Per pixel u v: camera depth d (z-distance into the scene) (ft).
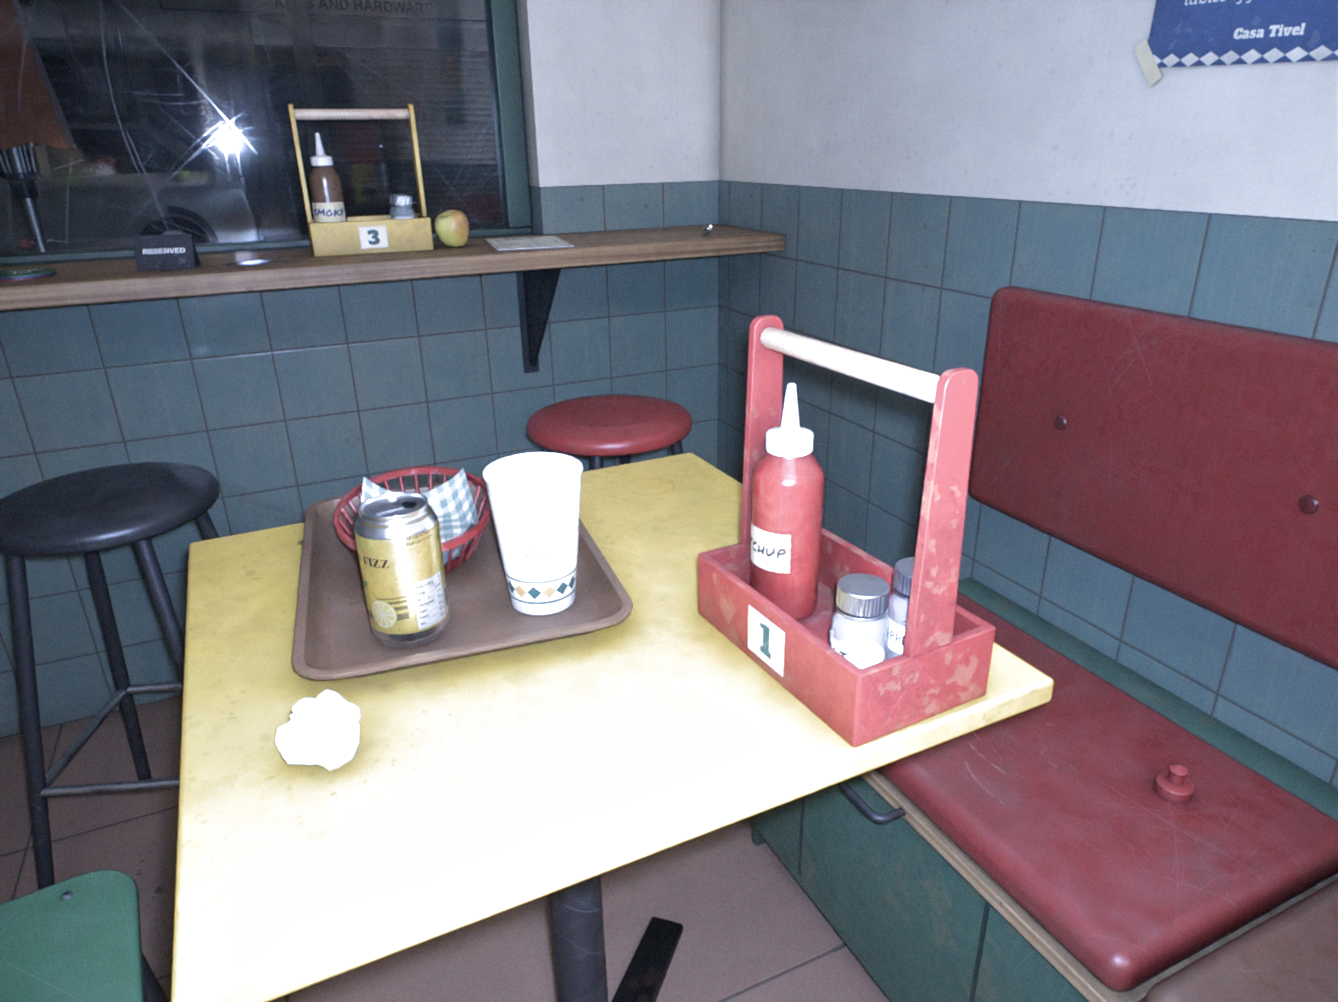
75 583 5.890
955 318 4.822
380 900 1.624
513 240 5.964
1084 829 3.000
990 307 4.366
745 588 2.315
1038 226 4.211
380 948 1.576
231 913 1.601
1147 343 3.604
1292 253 3.210
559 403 5.570
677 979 4.205
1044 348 4.085
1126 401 3.741
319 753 1.912
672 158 6.665
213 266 4.989
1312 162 3.098
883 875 3.695
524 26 5.995
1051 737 3.459
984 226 4.517
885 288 5.310
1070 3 3.846
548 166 6.290
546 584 2.514
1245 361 3.256
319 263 5.039
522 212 6.546
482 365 6.579
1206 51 3.351
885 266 5.274
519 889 1.676
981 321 4.652
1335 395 3.001
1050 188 4.111
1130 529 3.836
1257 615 3.387
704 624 2.529
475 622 2.534
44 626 5.898
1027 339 4.166
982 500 4.643
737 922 4.506
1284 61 3.115
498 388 6.694
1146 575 3.812
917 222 4.958
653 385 7.258
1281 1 3.090
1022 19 4.085
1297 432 3.134
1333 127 3.021
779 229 6.242
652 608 2.620
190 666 2.367
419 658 2.266
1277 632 3.330
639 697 2.202
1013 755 3.363
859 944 3.985
